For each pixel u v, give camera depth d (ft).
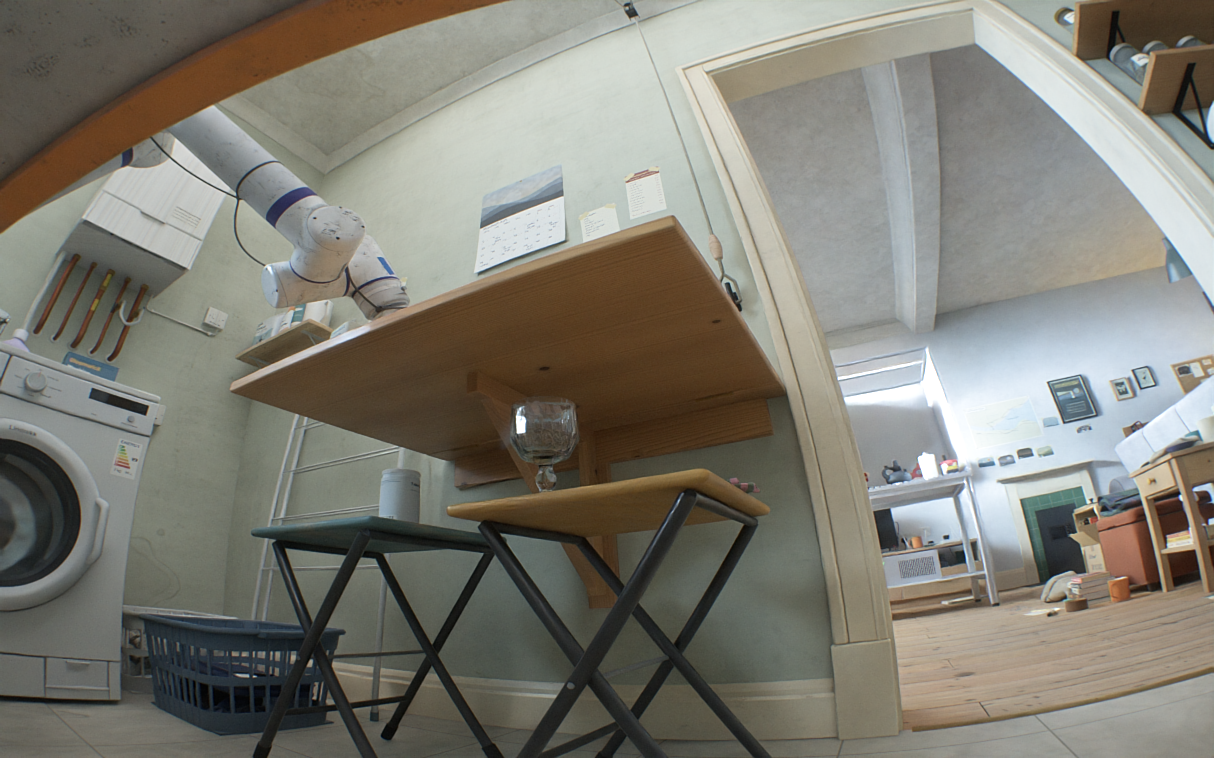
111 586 2.960
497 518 2.115
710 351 2.708
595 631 3.328
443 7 0.565
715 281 2.114
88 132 0.636
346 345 2.450
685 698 2.865
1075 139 7.499
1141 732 1.259
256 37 0.557
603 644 1.594
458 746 2.748
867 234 11.099
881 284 13.154
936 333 14.527
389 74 6.875
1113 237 10.395
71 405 3.041
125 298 5.163
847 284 13.179
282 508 5.047
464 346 2.539
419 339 2.446
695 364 2.850
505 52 6.708
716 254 3.777
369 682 3.926
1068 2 3.134
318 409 3.204
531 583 1.894
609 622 1.611
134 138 0.680
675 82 5.103
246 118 7.044
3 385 2.595
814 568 2.880
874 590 2.630
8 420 2.526
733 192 4.041
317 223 2.575
